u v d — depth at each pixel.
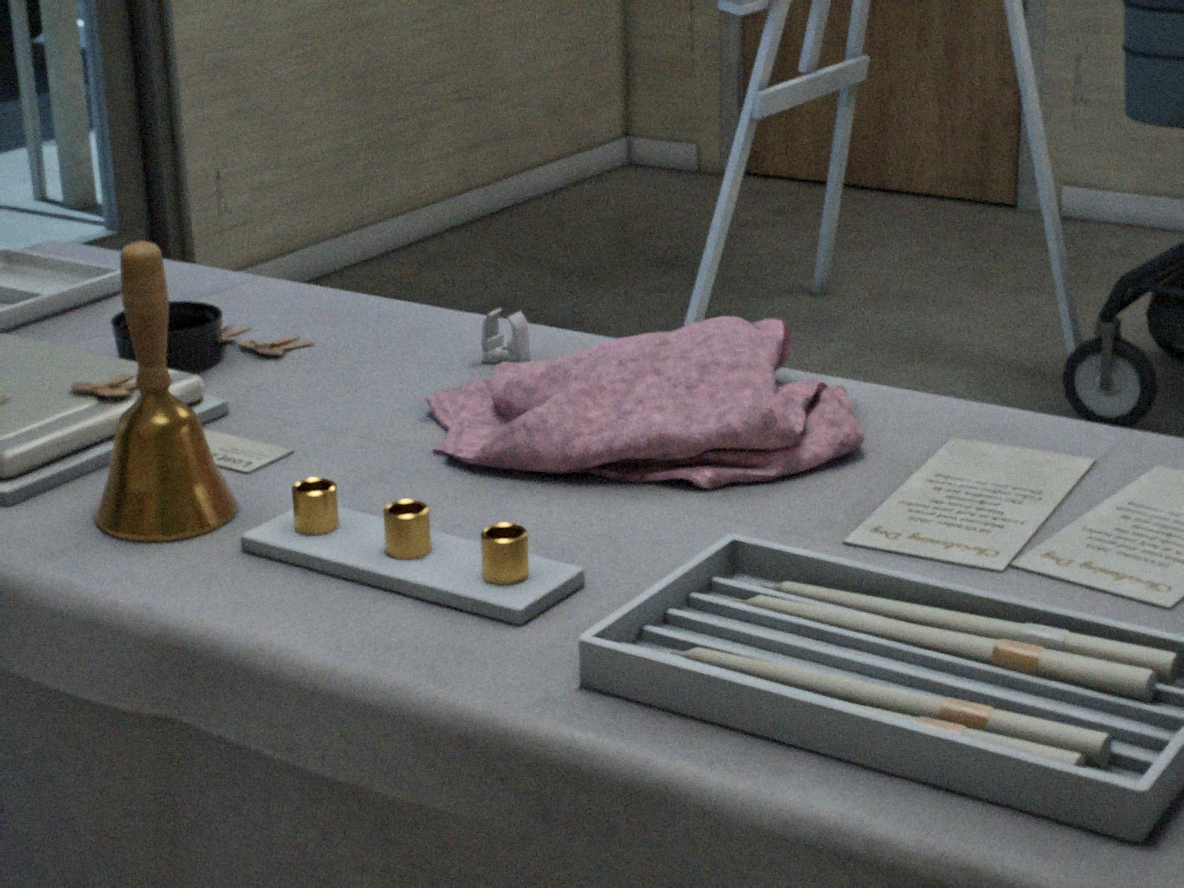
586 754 1.072
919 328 4.210
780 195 5.312
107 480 1.362
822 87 4.019
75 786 1.293
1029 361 3.994
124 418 1.345
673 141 5.605
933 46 5.123
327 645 1.189
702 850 1.042
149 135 4.253
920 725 1.020
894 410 1.545
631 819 1.065
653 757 1.057
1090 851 0.964
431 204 4.989
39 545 1.337
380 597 1.249
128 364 1.582
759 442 1.406
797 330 4.215
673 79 5.552
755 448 1.415
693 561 1.216
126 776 1.268
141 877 1.281
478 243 4.925
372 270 4.719
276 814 1.203
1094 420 3.626
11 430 1.446
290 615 1.228
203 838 1.254
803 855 1.007
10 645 1.308
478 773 1.115
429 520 1.278
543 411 1.428
